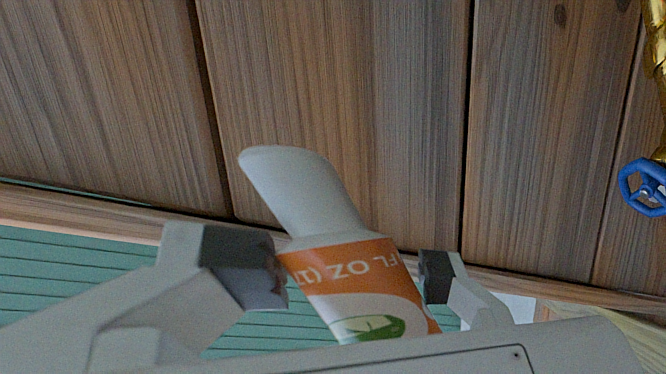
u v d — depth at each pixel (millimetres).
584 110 219
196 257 51
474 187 205
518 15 182
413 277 192
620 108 230
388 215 189
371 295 70
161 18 128
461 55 177
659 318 417
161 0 127
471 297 88
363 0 152
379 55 162
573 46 201
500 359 68
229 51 139
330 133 164
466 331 69
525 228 231
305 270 62
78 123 128
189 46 135
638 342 414
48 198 121
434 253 89
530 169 217
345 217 66
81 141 130
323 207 62
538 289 235
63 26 119
